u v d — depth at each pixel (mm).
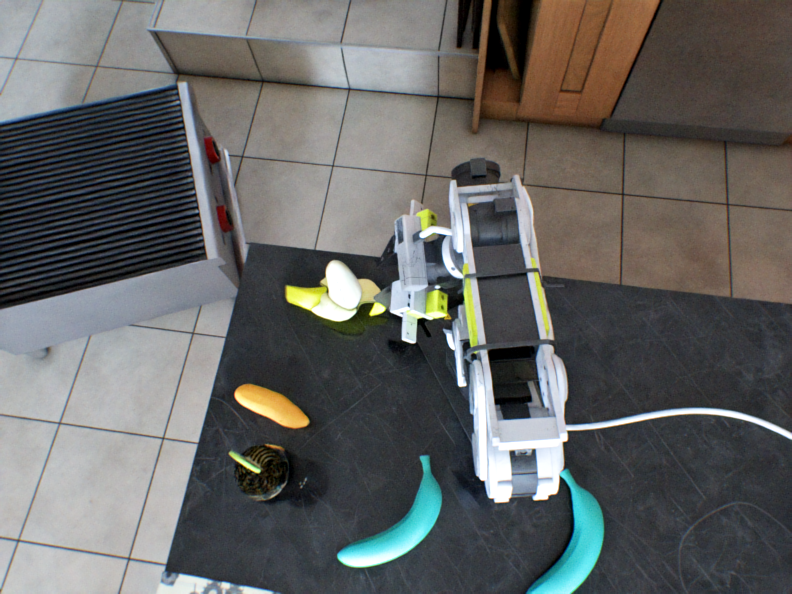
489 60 2081
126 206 1707
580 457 884
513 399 686
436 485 857
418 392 931
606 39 1680
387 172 2129
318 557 856
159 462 1814
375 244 2031
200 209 1690
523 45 2072
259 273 1018
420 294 788
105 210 1704
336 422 922
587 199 2046
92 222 1692
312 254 1025
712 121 1930
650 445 884
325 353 962
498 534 853
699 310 952
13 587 1716
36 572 1726
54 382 1923
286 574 850
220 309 1979
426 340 949
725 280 1917
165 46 2203
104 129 1804
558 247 1990
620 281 1937
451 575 838
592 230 2004
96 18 2461
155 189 1730
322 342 968
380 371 946
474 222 635
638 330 946
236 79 2314
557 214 2032
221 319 1967
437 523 863
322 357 960
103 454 1833
